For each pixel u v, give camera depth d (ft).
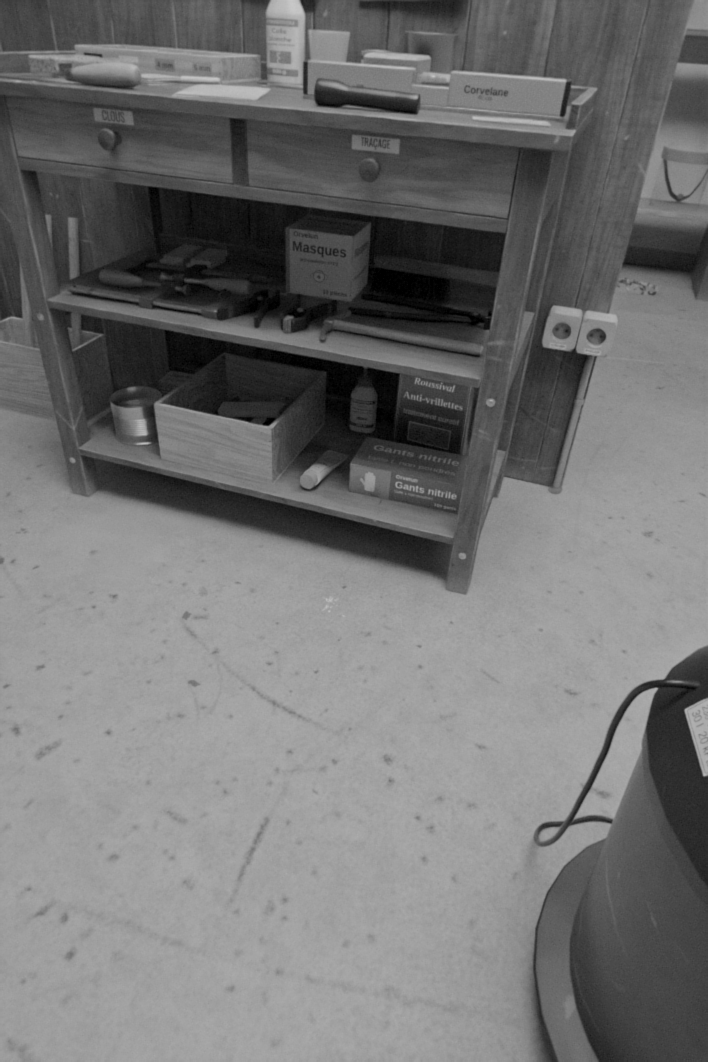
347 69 3.379
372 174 3.161
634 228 11.092
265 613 4.235
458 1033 2.513
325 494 4.563
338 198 3.365
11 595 4.247
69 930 2.726
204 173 3.511
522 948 2.758
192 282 4.544
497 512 5.258
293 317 3.996
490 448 3.825
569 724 3.670
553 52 4.026
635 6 3.796
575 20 3.913
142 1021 2.493
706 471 5.931
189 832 3.077
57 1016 2.492
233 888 2.890
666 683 1.834
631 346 8.270
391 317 4.269
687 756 1.692
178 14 4.564
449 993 2.616
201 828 3.095
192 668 3.849
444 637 4.147
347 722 3.606
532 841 3.127
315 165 3.313
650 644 4.190
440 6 4.081
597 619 4.346
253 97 3.377
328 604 4.329
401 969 2.674
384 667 3.929
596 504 5.420
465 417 4.627
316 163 3.306
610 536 5.080
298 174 3.362
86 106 3.519
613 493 5.565
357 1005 2.569
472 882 2.962
